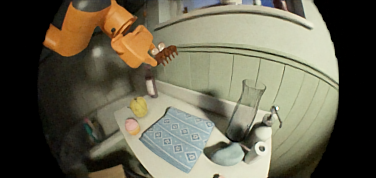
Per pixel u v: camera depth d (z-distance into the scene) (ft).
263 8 0.425
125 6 1.928
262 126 0.568
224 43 0.853
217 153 0.600
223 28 0.849
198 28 1.030
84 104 1.906
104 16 0.321
